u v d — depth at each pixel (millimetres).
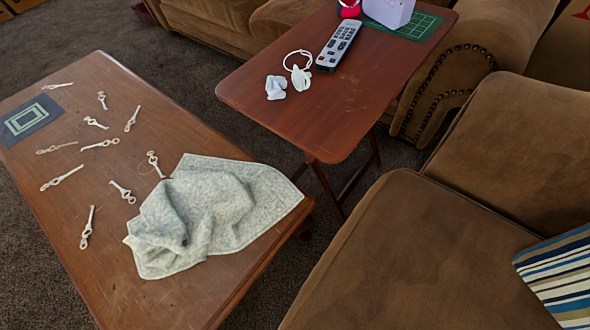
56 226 660
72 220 666
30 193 726
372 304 454
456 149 525
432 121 902
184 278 561
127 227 641
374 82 492
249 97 499
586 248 367
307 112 463
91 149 802
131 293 553
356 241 534
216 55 1711
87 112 905
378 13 587
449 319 434
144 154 772
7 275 988
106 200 691
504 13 621
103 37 1980
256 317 837
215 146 766
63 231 650
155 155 766
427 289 463
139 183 714
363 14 637
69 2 2417
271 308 853
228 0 1176
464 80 735
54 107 935
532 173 464
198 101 1462
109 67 1054
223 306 525
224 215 627
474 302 449
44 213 685
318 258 930
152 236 561
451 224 524
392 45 554
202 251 570
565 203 455
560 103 443
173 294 544
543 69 1049
